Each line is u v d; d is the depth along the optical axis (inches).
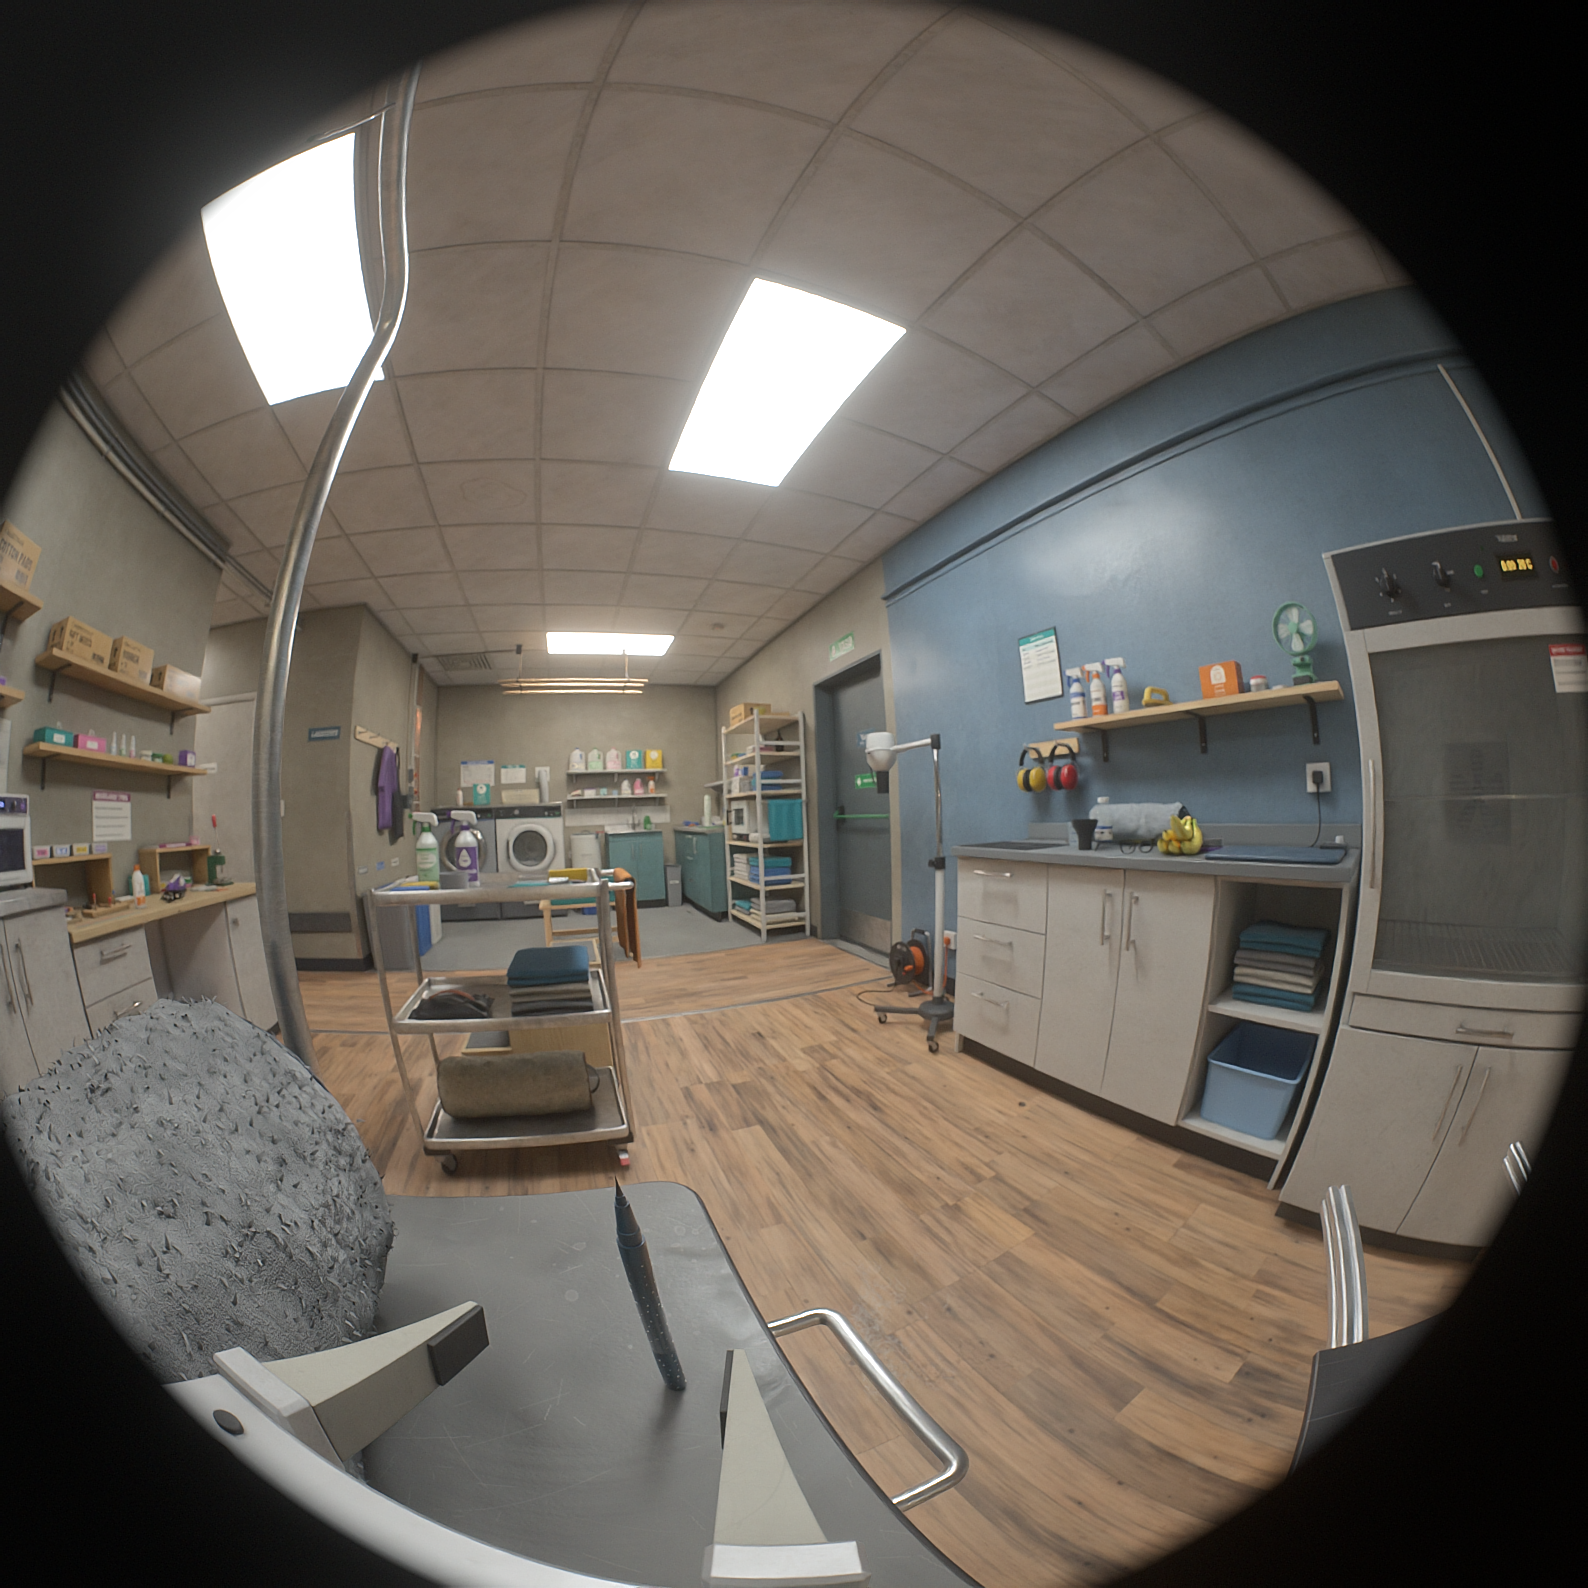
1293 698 37.42
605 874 63.91
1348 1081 19.22
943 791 107.23
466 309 35.28
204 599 54.82
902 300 42.88
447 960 132.55
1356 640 20.12
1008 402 60.94
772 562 127.16
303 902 105.30
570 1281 8.31
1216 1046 42.23
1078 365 48.22
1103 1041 51.19
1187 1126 38.51
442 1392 3.86
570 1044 71.30
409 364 40.92
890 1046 82.99
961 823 102.31
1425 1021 13.19
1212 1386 8.97
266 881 9.32
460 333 39.14
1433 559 10.49
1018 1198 40.40
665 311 44.66
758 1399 2.66
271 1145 4.20
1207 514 45.91
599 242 30.79
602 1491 2.62
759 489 92.59
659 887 227.79
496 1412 3.88
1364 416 16.29
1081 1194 38.20
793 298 43.40
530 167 16.44
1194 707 48.84
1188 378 39.55
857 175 22.95
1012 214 24.42
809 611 161.20
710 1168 51.22
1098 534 64.46
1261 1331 10.91
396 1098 56.49
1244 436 35.72
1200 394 39.07
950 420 68.18
